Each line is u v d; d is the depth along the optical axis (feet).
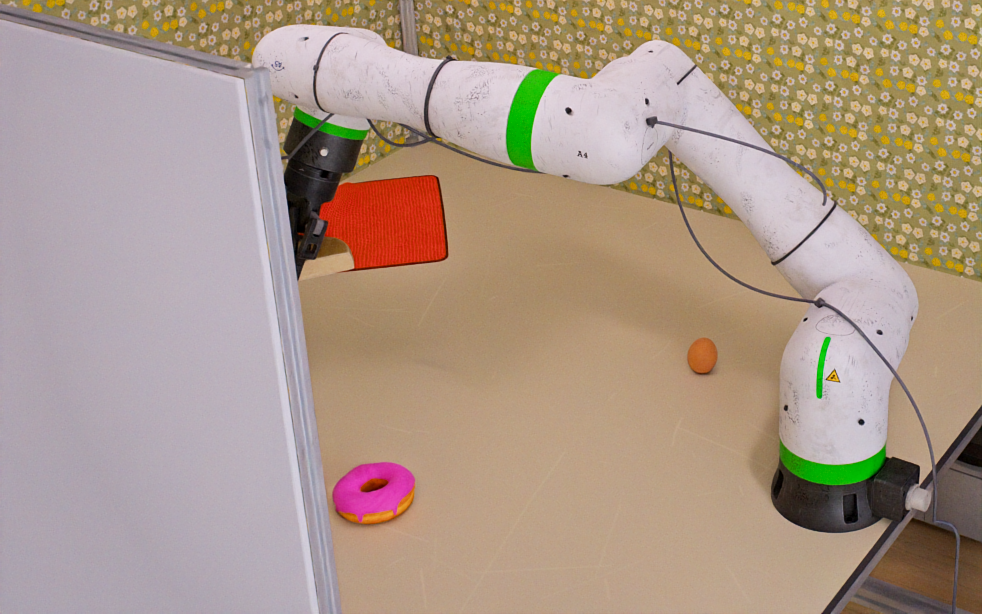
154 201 3.130
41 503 3.797
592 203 9.282
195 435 3.353
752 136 6.832
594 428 7.174
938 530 10.999
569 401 7.378
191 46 8.360
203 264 3.122
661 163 9.197
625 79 6.407
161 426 3.408
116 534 3.668
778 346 7.801
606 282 8.412
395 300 8.263
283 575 3.373
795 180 6.844
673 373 7.588
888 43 8.135
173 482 3.463
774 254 6.852
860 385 6.240
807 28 8.354
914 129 8.240
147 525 3.584
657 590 6.162
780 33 8.452
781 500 6.569
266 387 3.161
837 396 6.239
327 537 3.361
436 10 9.675
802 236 6.763
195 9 8.333
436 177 9.616
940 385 7.464
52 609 3.961
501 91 6.319
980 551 10.787
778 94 8.600
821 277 6.770
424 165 9.796
